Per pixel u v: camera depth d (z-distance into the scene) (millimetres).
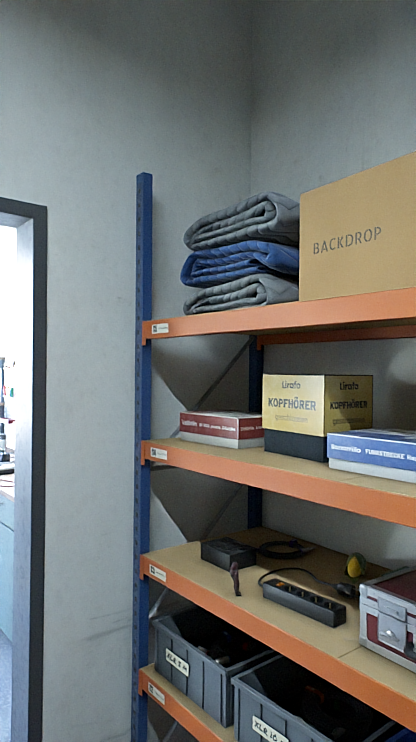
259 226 1582
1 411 4949
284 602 1493
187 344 2154
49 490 1812
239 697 1539
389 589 1263
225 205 2266
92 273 1899
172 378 2111
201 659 1677
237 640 1933
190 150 2153
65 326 1840
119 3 1955
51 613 1822
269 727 1441
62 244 1831
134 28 1993
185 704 1710
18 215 1732
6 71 1714
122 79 1964
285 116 2190
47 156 1796
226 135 2266
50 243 1805
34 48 1768
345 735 1446
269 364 2256
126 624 1999
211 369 2230
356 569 1668
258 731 1472
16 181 1735
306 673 1750
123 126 1968
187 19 2138
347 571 1688
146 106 2027
